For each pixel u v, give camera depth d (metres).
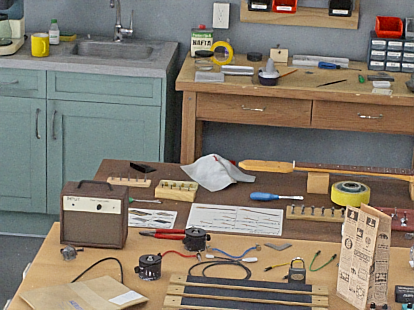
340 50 5.675
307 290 3.307
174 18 5.691
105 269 3.427
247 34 5.687
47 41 5.347
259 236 3.702
